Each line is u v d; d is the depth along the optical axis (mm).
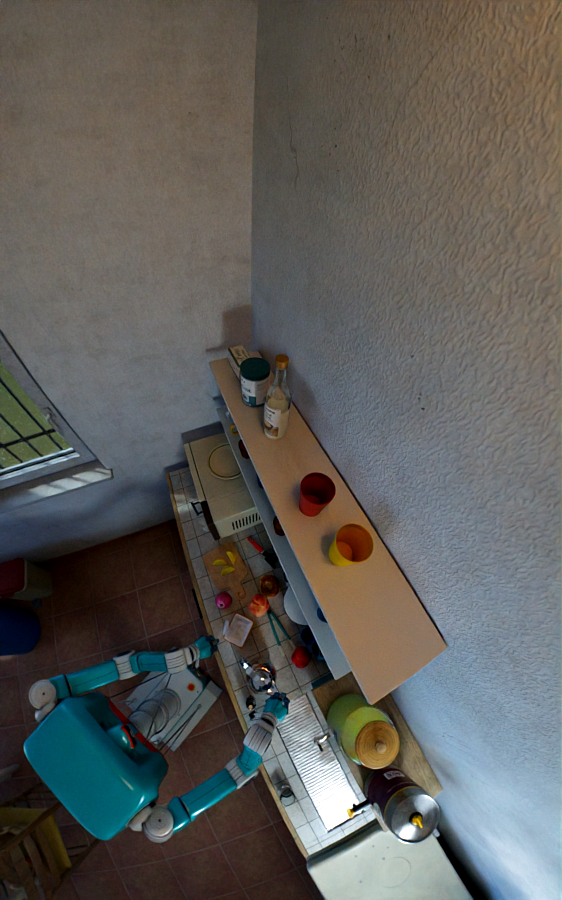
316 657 964
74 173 493
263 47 399
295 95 398
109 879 551
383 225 363
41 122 377
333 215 451
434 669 536
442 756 556
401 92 239
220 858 767
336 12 231
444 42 163
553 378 227
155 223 673
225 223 754
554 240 184
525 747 290
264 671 808
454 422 363
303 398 827
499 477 315
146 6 279
